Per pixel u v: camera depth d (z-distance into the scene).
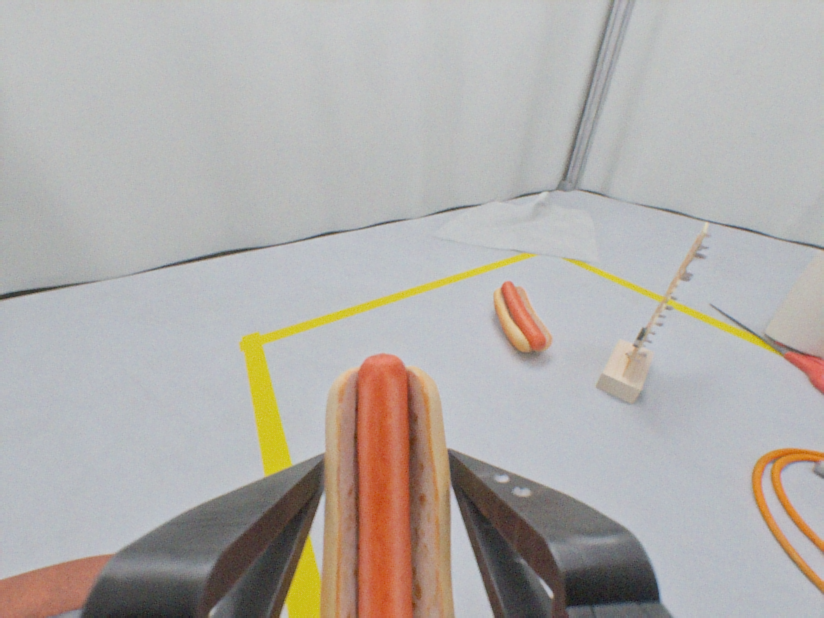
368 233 0.695
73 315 0.442
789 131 0.609
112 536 0.219
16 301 0.474
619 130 0.864
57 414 0.304
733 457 0.262
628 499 0.236
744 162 0.668
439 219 0.769
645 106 0.783
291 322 0.424
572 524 0.067
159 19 0.429
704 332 0.399
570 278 0.518
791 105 0.595
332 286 0.503
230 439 0.280
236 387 0.330
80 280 0.518
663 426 0.287
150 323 0.425
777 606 0.186
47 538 0.218
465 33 0.640
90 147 0.450
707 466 0.256
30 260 0.484
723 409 0.302
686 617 0.183
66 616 0.185
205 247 0.601
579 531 0.064
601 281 0.509
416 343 0.386
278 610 0.083
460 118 0.731
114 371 0.351
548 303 0.457
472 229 0.698
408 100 0.633
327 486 0.111
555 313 0.436
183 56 0.456
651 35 0.743
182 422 0.295
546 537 0.062
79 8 0.390
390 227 0.725
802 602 0.188
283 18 0.486
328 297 0.476
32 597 0.185
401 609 0.100
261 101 0.516
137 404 0.313
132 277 0.534
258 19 0.466
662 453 0.266
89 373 0.348
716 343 0.381
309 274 0.538
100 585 0.052
